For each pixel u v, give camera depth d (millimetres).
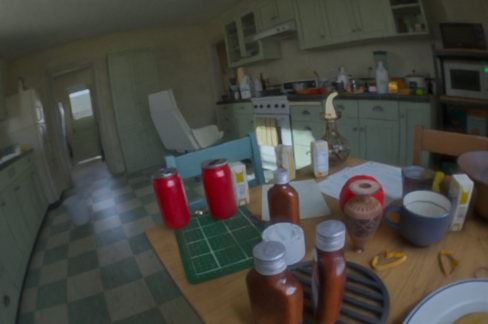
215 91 4773
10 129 2050
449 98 1241
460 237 290
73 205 2023
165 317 1032
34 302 951
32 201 1887
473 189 293
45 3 1527
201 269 371
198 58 4552
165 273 1401
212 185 500
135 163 3843
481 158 382
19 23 1557
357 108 1814
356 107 1819
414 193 364
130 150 3769
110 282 1294
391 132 1620
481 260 216
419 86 1558
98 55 3420
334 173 701
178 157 743
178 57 4312
